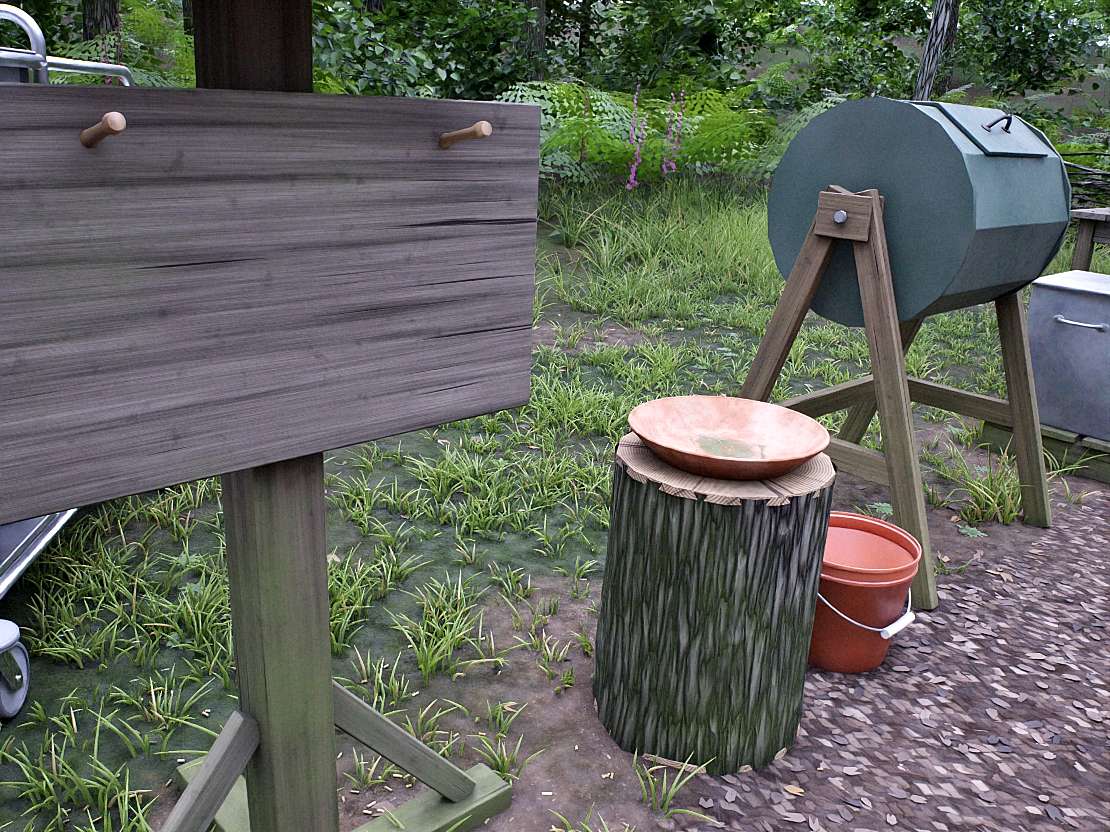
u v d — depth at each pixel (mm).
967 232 1787
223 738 1001
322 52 5876
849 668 1686
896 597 1637
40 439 732
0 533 1597
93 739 1414
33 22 1527
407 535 2163
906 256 1888
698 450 1425
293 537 951
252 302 828
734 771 1415
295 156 819
